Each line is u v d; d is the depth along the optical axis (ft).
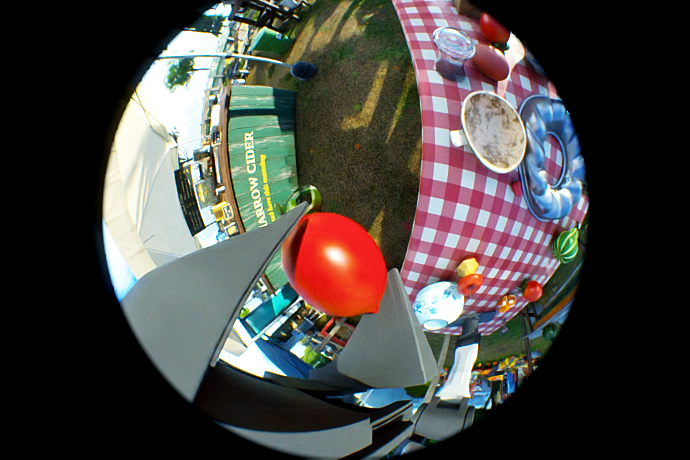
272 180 4.355
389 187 3.701
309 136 4.421
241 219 3.551
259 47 1.683
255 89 2.413
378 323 0.204
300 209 0.182
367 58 2.157
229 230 3.286
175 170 3.501
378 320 0.209
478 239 0.575
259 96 2.688
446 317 0.556
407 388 11.305
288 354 12.257
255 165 3.615
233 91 1.815
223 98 1.795
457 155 0.516
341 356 0.188
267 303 9.856
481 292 0.608
